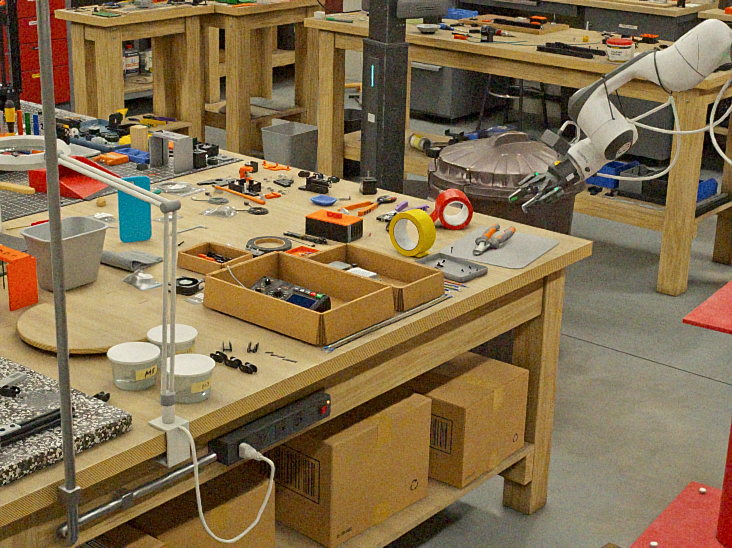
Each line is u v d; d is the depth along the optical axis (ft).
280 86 28.930
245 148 21.365
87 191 11.712
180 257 9.840
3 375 7.691
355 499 9.508
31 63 23.190
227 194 11.800
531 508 11.337
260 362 8.210
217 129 24.864
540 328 10.764
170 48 20.974
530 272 10.051
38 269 9.280
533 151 13.808
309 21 19.347
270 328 8.683
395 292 9.054
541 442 11.192
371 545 9.503
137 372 7.700
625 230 19.348
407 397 9.939
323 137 19.964
